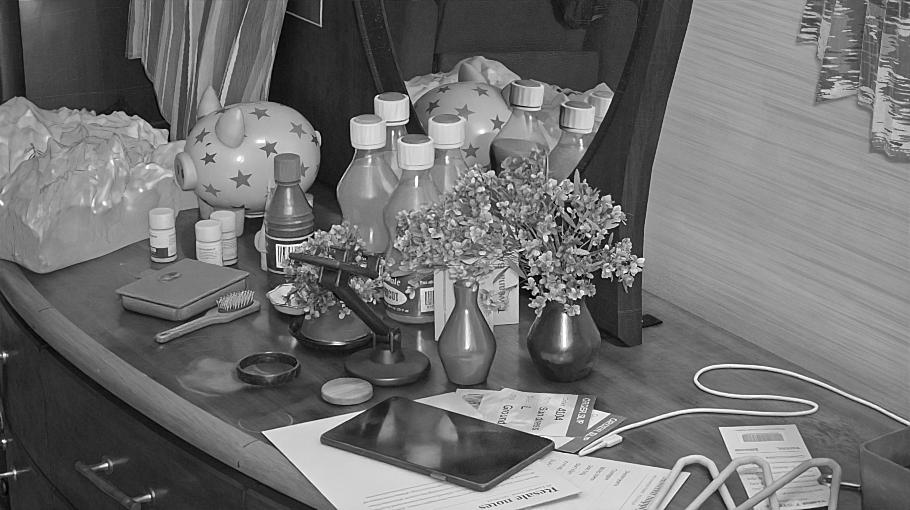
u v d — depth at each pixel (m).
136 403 2.336
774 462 2.138
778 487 2.037
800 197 2.359
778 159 2.379
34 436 2.654
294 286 2.433
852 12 1.955
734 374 2.348
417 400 2.286
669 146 2.546
